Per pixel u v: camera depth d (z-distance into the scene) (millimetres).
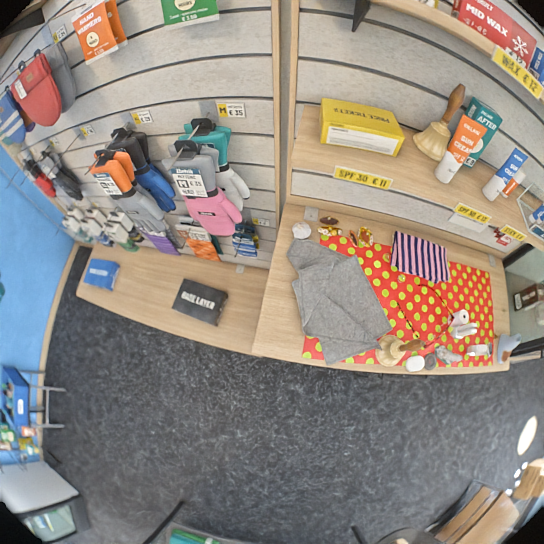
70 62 230
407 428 1094
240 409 1204
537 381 992
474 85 205
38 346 1171
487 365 473
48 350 1272
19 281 990
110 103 390
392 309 565
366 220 674
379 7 156
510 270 641
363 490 928
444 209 534
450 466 891
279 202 703
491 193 283
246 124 457
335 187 592
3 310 809
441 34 152
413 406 1152
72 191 677
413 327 543
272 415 1189
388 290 586
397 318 555
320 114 336
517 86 137
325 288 580
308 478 1004
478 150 283
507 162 217
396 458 1009
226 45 277
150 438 1092
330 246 640
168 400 1211
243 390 1251
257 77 342
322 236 652
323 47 260
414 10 79
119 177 447
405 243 614
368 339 521
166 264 1244
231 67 324
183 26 211
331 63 292
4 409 497
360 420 1151
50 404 1073
